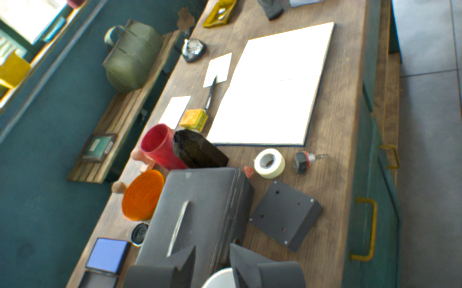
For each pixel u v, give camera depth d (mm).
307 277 447
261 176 591
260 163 591
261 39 832
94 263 669
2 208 1668
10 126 1667
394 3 1991
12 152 1720
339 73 637
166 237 515
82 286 665
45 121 1875
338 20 733
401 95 1591
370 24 808
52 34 1962
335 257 443
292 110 628
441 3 1795
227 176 522
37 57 1920
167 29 2770
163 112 896
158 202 575
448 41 1628
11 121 1684
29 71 1820
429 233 1191
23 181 1760
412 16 1852
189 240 487
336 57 668
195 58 955
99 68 2195
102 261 660
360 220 617
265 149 624
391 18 1486
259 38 839
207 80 870
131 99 2098
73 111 2025
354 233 572
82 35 2097
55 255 1888
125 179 807
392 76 1576
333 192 500
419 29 1771
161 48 2318
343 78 624
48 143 1885
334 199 493
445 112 1424
